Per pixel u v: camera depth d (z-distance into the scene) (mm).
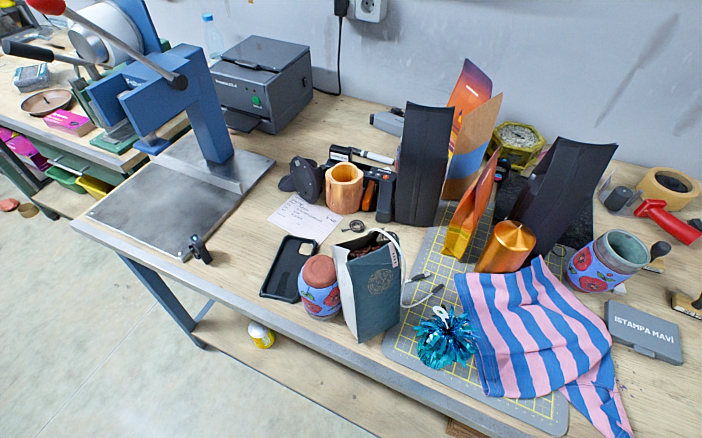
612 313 630
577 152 530
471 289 673
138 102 626
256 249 752
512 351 585
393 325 621
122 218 797
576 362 562
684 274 701
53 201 1760
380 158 930
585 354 571
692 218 778
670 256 731
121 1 674
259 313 653
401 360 590
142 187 865
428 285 685
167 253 731
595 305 658
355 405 1129
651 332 606
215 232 785
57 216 1951
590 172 545
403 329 626
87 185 1708
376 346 610
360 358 596
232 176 889
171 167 903
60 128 1041
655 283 688
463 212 639
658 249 668
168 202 830
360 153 948
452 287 681
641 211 784
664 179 824
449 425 1051
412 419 1101
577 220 793
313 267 572
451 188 809
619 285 673
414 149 642
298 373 1196
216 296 678
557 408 539
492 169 638
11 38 1518
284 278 701
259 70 954
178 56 712
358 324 565
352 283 500
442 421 1096
